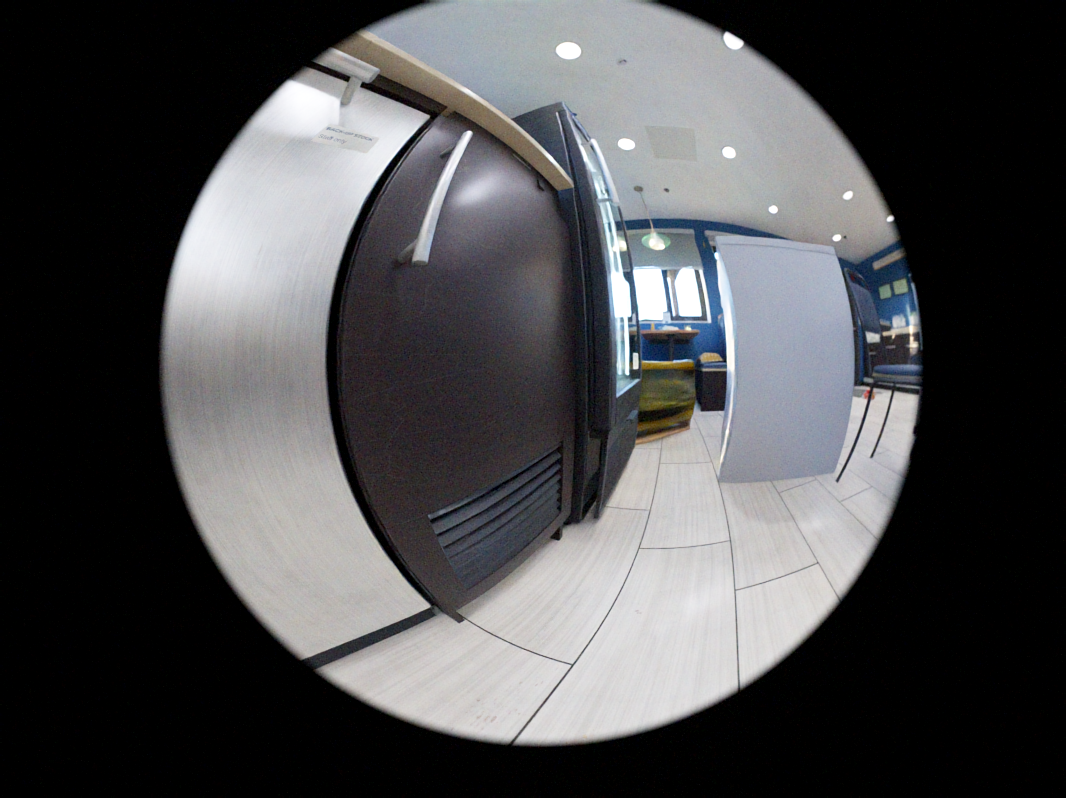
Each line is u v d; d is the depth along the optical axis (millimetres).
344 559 60
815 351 233
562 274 417
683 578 194
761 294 435
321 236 78
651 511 536
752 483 418
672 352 1985
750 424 489
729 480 514
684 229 2087
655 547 356
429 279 177
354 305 115
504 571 240
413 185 132
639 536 426
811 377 254
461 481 205
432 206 122
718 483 548
